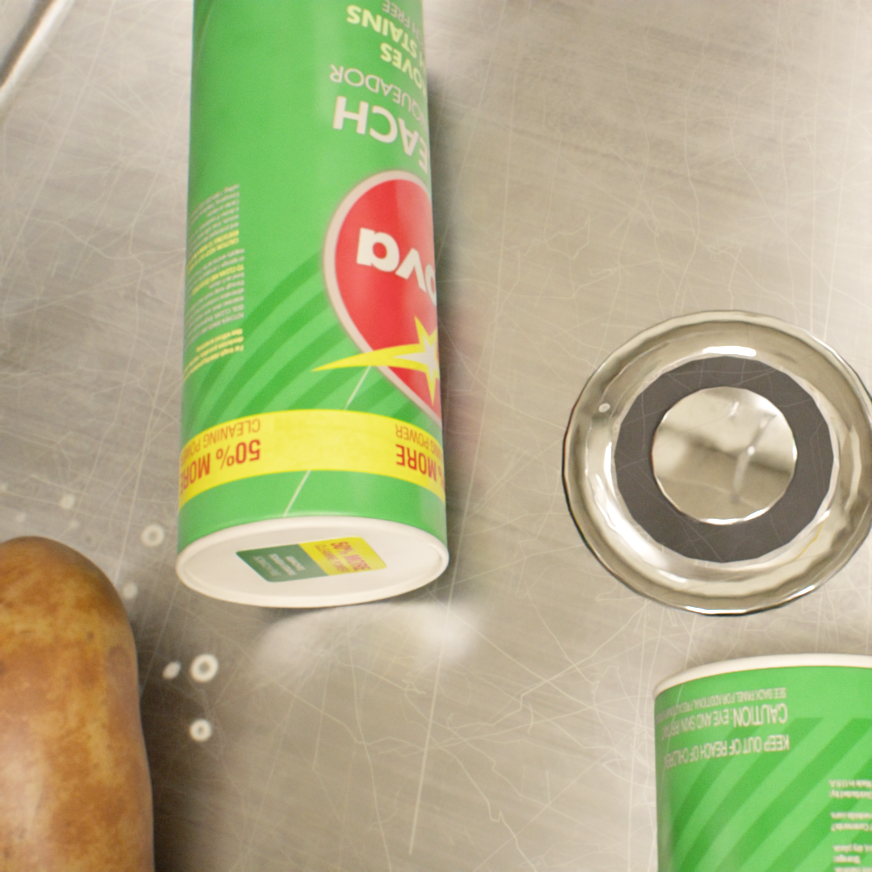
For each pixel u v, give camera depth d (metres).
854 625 0.407
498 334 0.444
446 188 0.464
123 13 0.494
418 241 0.407
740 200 0.459
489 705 0.402
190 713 0.403
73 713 0.349
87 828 0.348
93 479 0.430
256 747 0.399
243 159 0.394
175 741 0.401
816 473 0.424
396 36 0.426
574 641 0.408
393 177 0.405
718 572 0.413
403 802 0.392
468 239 0.457
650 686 0.402
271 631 0.411
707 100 0.473
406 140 0.415
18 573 0.363
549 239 0.456
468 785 0.394
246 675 0.407
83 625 0.359
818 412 0.431
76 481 0.430
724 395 0.431
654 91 0.475
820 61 0.478
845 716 0.333
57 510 0.427
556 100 0.475
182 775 0.397
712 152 0.466
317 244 0.383
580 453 0.427
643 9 0.488
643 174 0.464
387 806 0.392
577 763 0.395
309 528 0.354
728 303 0.446
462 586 0.415
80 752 0.349
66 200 0.467
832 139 0.466
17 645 0.348
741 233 0.455
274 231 0.384
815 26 0.483
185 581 0.379
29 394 0.441
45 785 0.343
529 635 0.409
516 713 0.400
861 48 0.479
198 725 0.402
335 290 0.380
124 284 0.455
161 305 0.451
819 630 0.407
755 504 0.418
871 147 0.465
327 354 0.372
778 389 0.434
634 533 0.418
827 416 0.431
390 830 0.390
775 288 0.447
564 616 0.410
